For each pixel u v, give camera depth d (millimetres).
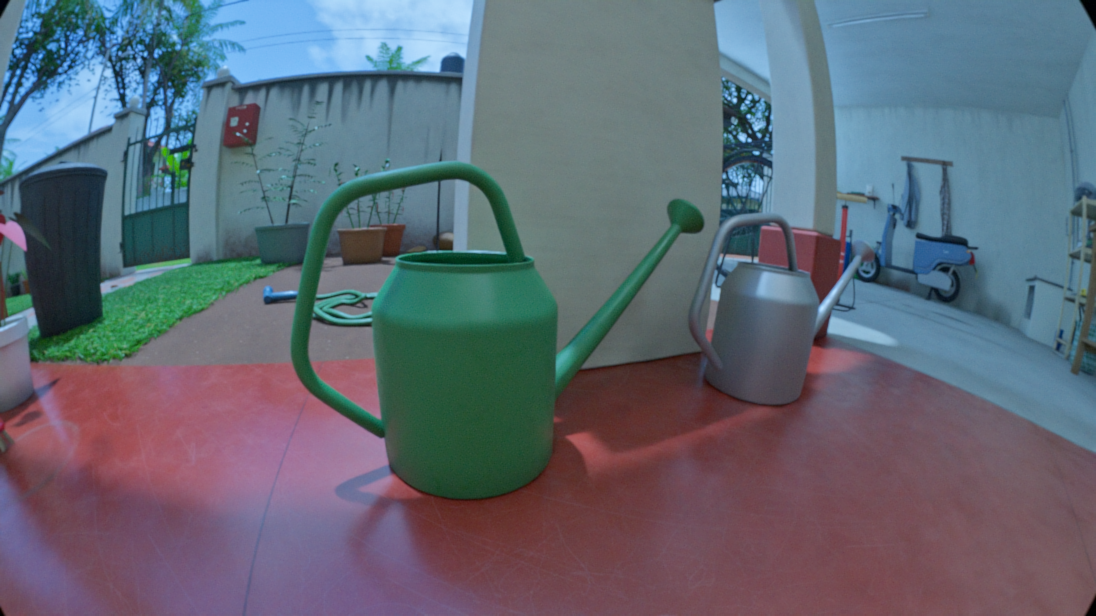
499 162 480
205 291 1022
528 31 437
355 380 518
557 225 536
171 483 199
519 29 432
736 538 246
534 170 502
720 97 596
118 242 1505
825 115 704
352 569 200
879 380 554
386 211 2387
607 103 515
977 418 310
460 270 276
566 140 507
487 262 407
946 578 97
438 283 273
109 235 1423
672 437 418
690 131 587
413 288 275
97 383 275
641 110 540
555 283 559
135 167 1547
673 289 654
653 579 216
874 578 150
